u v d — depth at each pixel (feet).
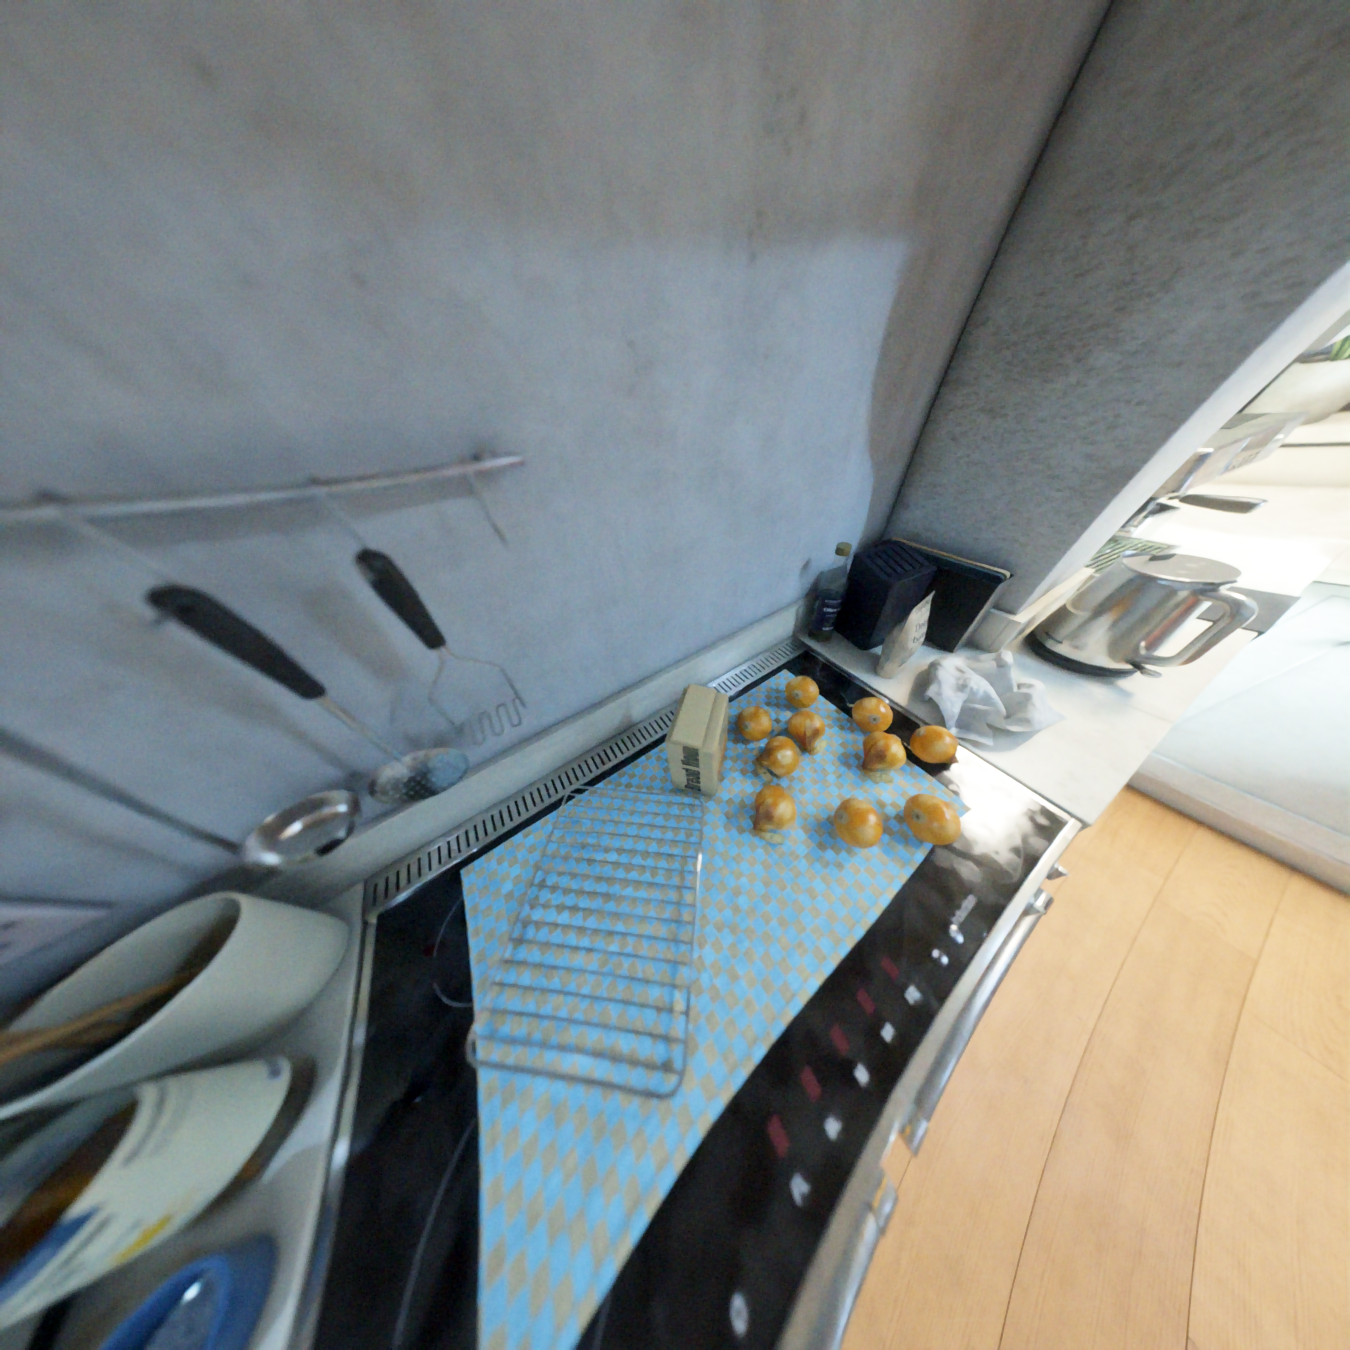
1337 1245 2.987
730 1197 1.194
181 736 1.228
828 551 2.803
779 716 2.473
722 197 1.244
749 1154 1.236
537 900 1.749
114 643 1.055
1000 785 2.045
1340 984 3.788
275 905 1.489
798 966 1.514
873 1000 1.449
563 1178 1.233
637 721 2.482
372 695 1.450
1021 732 2.271
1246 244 1.660
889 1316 2.705
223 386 0.917
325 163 0.858
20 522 0.835
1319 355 4.442
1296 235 1.605
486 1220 1.209
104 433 0.889
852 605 2.822
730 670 2.828
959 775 2.095
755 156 1.248
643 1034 1.351
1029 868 1.754
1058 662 2.647
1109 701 2.420
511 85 0.934
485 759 1.964
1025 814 1.929
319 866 1.688
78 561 0.962
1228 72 1.624
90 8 0.738
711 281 1.340
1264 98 1.594
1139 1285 2.818
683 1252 1.151
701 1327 1.096
